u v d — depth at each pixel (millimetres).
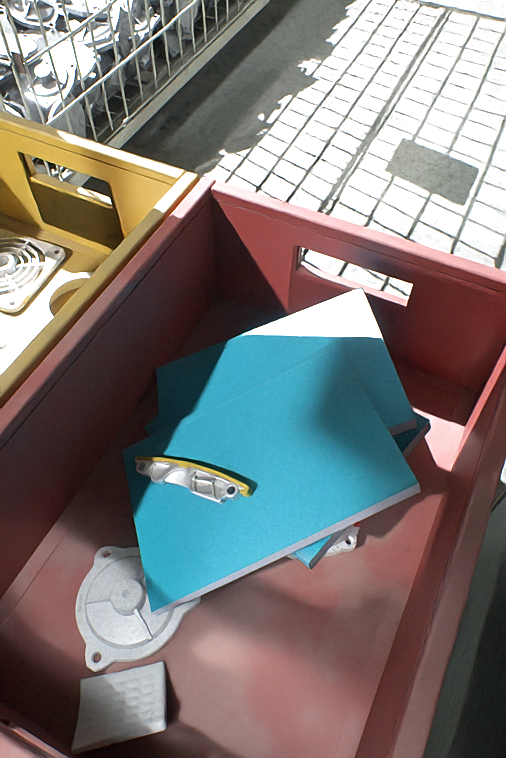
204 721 423
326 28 1501
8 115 606
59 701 430
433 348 565
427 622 338
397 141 1222
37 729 391
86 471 524
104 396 503
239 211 545
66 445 476
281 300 614
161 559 443
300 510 422
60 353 431
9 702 429
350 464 427
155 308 530
